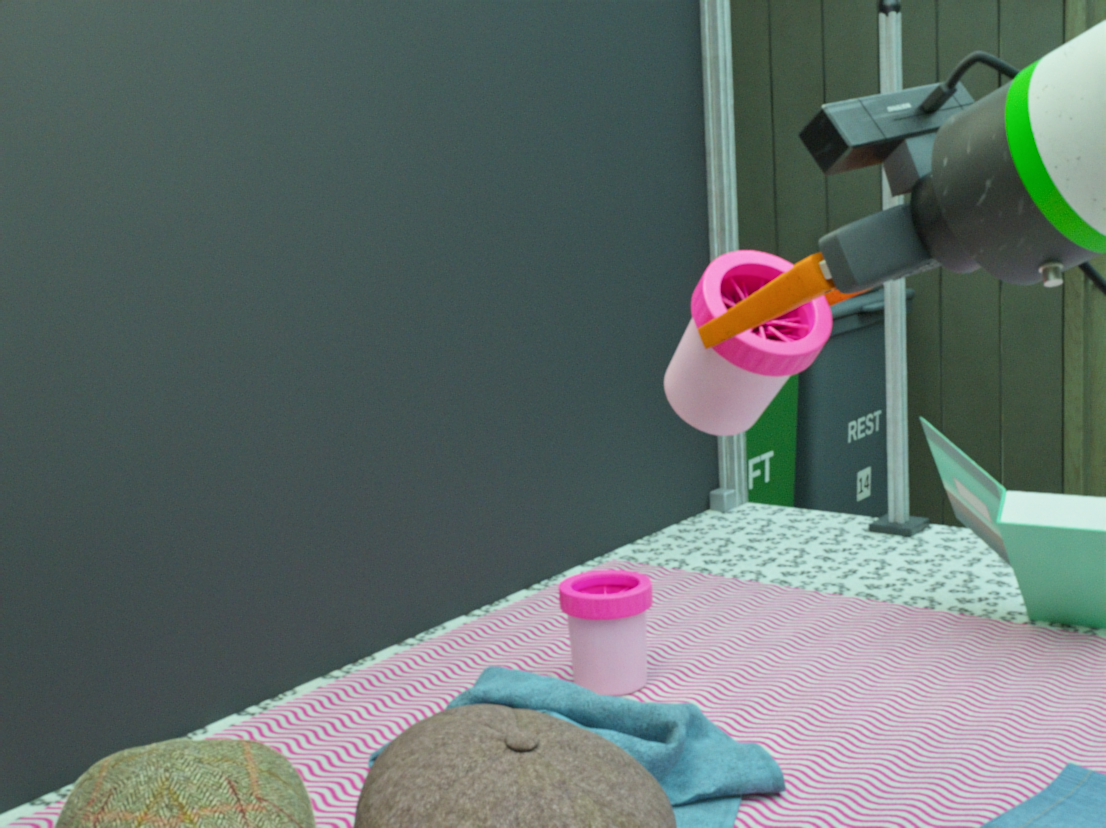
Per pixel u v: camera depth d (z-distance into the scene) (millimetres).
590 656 1303
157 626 1251
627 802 921
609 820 901
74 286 1164
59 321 1155
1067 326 3248
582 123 1694
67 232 1156
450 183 1516
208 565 1291
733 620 1503
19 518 1138
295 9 1332
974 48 3269
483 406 1582
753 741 1192
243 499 1319
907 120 768
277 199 1329
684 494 1924
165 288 1235
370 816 931
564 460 1706
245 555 1325
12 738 1145
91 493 1189
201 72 1252
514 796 903
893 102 770
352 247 1409
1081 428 3270
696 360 906
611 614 1283
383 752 985
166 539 1253
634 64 1771
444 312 1521
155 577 1246
